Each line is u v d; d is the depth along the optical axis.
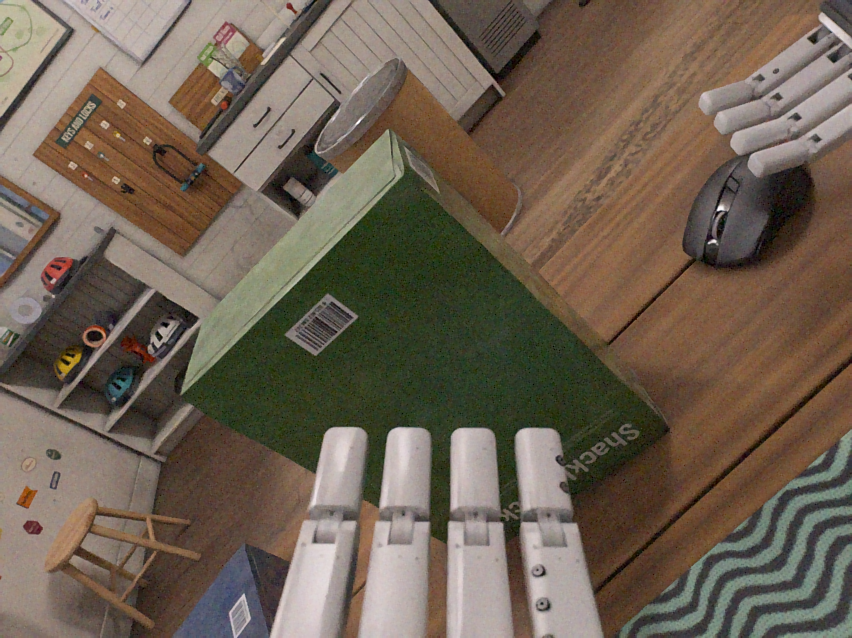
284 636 0.131
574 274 0.567
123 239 3.071
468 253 0.298
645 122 1.925
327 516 0.164
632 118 1.992
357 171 0.326
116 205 3.016
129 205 3.033
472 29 2.859
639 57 2.190
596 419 0.380
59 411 3.072
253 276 0.356
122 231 3.097
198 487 2.824
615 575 0.376
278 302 0.297
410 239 0.289
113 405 3.373
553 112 2.427
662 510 0.373
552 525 0.159
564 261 0.589
